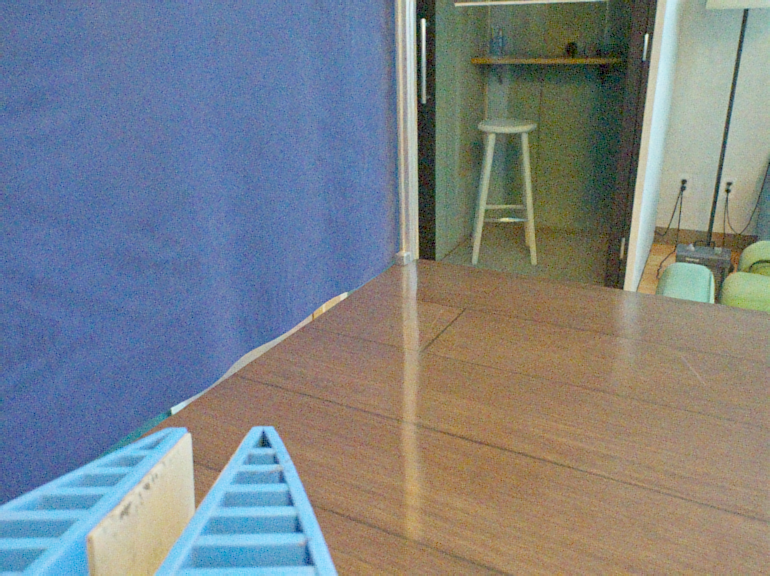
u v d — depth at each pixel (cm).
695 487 55.1
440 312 89.0
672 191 365.2
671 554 48.4
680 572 46.8
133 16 56.7
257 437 13.7
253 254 77.0
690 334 81.1
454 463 58.8
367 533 51.1
